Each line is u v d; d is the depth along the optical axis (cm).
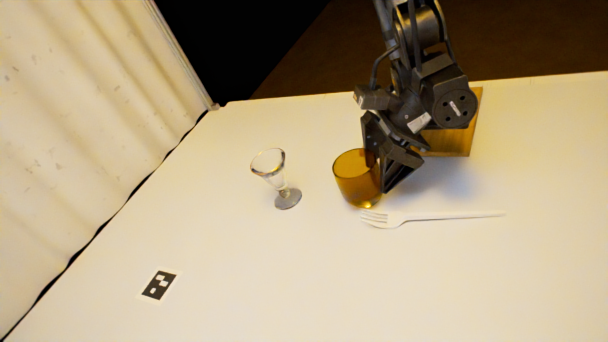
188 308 66.9
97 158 95.1
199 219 84.2
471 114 51.8
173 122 113.9
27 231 82.4
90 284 81.1
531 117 71.3
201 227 81.9
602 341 42.4
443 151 71.2
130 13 101.7
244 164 93.7
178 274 73.9
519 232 55.4
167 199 94.5
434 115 51.8
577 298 46.4
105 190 95.6
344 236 66.4
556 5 243.1
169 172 103.8
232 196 86.0
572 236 52.2
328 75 282.9
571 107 69.5
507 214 58.3
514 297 49.1
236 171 92.7
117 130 98.4
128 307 72.2
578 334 43.7
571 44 208.7
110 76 96.9
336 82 270.8
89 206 93.5
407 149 61.2
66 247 89.9
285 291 62.4
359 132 86.7
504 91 79.4
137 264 80.4
